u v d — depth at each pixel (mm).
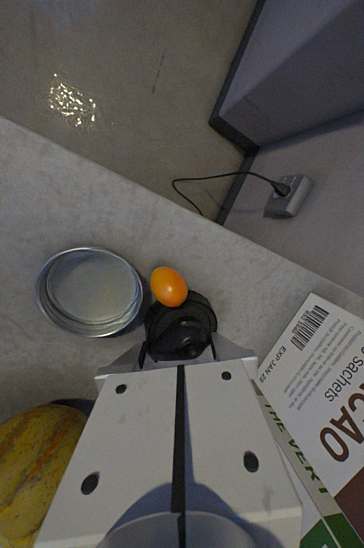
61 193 139
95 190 144
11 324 162
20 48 660
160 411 110
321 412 185
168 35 742
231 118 768
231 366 135
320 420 184
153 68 764
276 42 513
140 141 837
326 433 177
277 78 514
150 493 78
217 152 929
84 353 188
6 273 148
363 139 466
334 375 187
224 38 787
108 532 70
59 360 184
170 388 124
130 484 82
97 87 742
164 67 772
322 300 221
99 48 707
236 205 904
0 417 190
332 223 470
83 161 136
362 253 395
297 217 569
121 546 61
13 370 176
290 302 234
